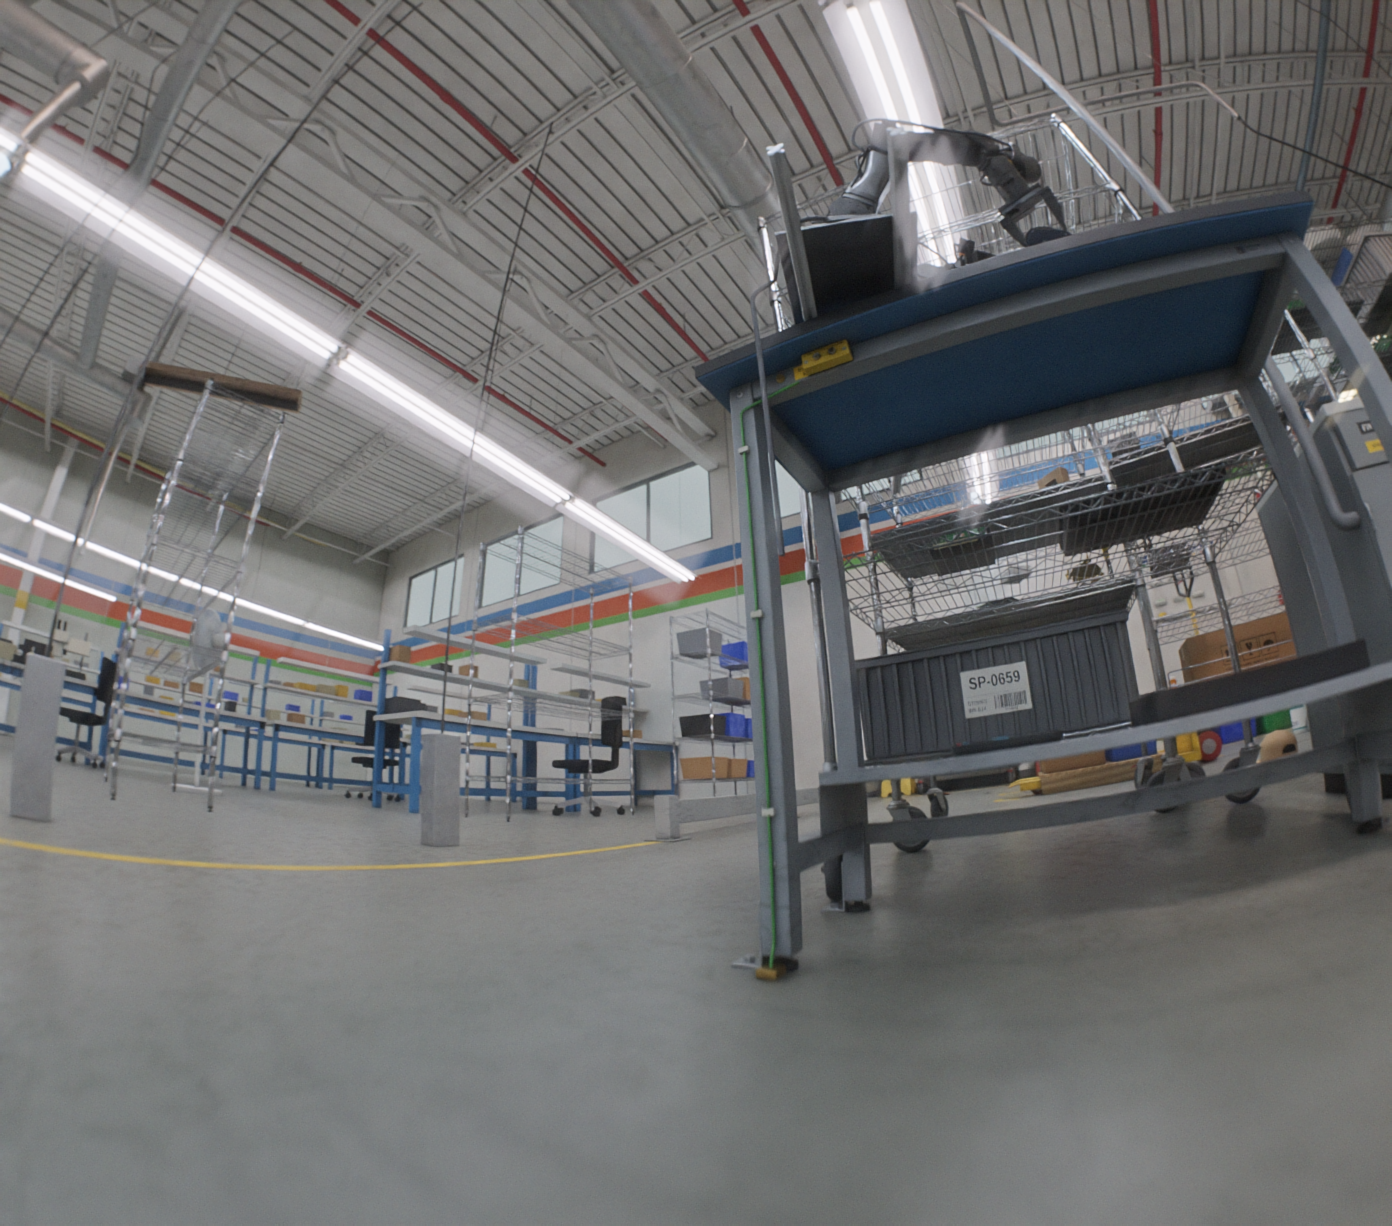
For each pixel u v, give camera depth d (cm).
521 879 129.7
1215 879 55.5
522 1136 25.3
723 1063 37.1
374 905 85.7
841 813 82.1
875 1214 17.1
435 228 488.0
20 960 22.1
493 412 806.5
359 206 342.3
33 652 314.5
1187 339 67.3
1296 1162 8.1
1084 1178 15.2
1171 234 49.8
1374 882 29.7
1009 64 317.6
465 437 410.2
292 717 567.9
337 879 103.7
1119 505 97.7
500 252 468.9
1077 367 78.2
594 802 447.3
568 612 860.2
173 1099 17.5
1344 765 55.3
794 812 67.7
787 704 72.0
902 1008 44.4
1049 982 42.3
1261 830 70.4
